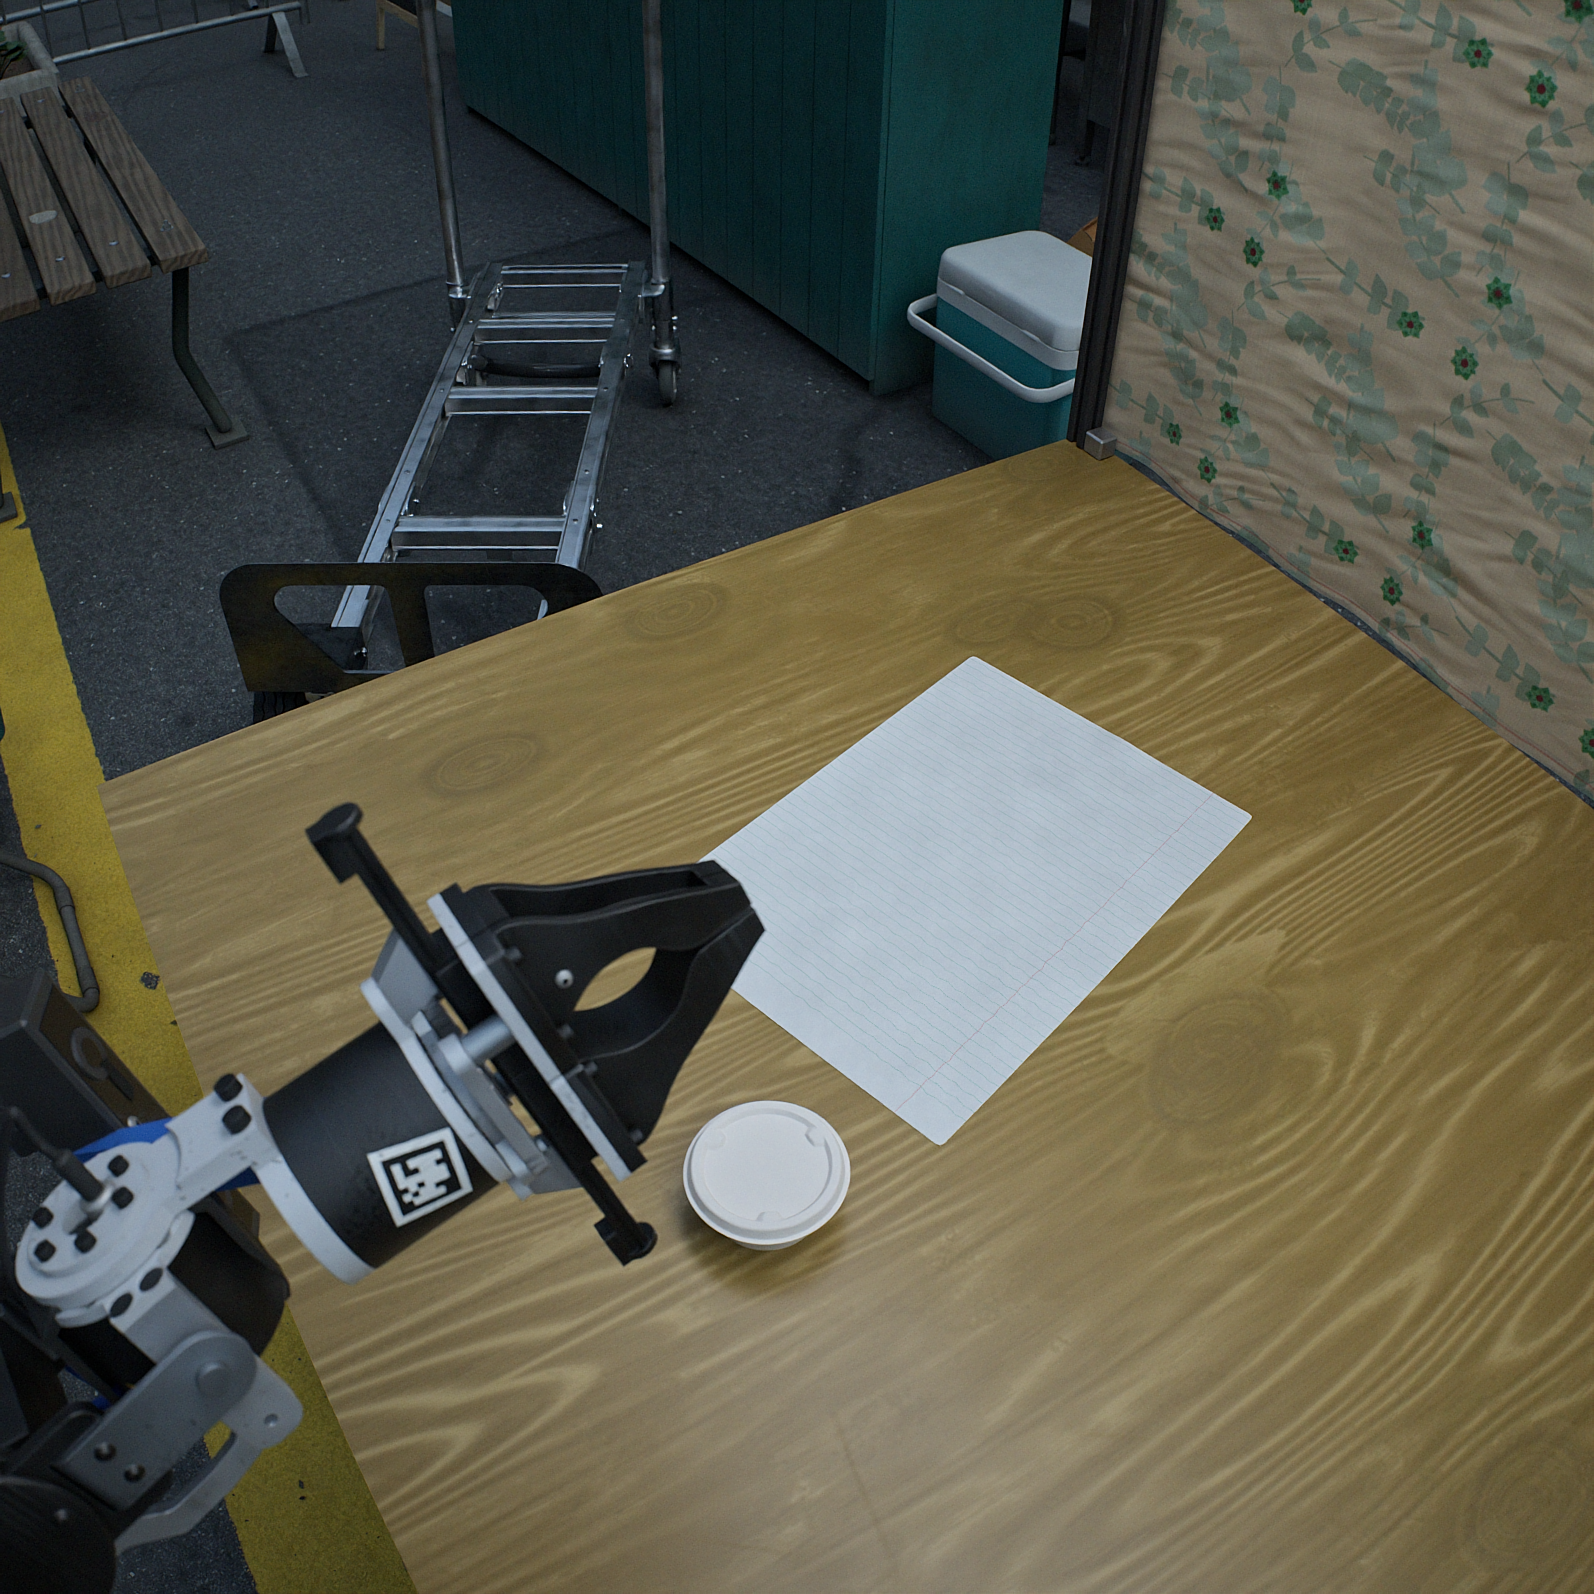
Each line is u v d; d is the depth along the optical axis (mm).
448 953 360
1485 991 707
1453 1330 569
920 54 2283
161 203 2405
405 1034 358
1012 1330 576
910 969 718
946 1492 525
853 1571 501
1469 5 674
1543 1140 639
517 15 3447
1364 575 924
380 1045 361
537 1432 540
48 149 2693
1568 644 786
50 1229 336
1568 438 736
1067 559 983
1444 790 819
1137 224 974
